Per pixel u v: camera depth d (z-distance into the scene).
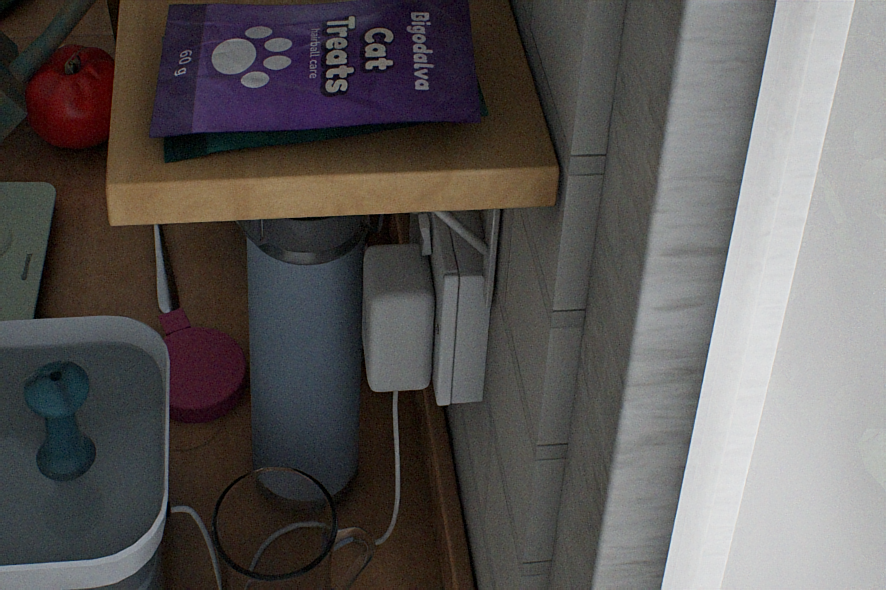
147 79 0.650
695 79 0.517
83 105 1.236
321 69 0.626
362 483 1.029
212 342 1.101
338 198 0.614
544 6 0.655
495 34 0.699
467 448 0.930
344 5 0.669
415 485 1.031
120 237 1.205
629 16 0.569
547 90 0.655
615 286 0.606
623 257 0.592
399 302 0.833
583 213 0.632
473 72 0.631
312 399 0.933
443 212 0.775
